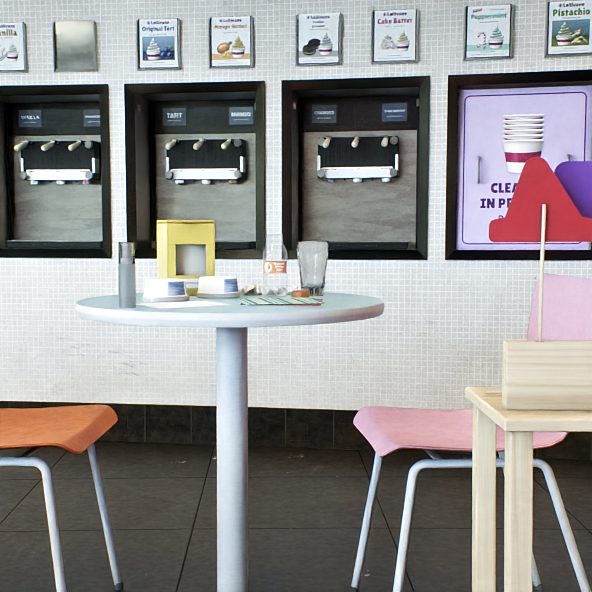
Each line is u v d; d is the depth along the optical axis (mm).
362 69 3863
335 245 3994
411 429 2230
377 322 3924
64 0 4042
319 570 2585
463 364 3880
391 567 2610
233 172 4139
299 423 3998
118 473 3603
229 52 3939
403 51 3826
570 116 3785
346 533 2894
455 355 3882
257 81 3921
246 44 3925
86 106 4296
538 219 1538
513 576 1515
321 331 3964
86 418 2330
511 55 3752
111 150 4055
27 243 4225
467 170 3856
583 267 3779
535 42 3750
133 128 4030
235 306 2011
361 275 3921
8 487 3426
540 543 2818
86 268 4110
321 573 2563
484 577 1761
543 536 2881
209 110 4208
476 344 3866
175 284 2129
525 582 1516
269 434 4022
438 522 3005
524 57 3760
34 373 4181
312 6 3878
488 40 3772
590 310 2087
